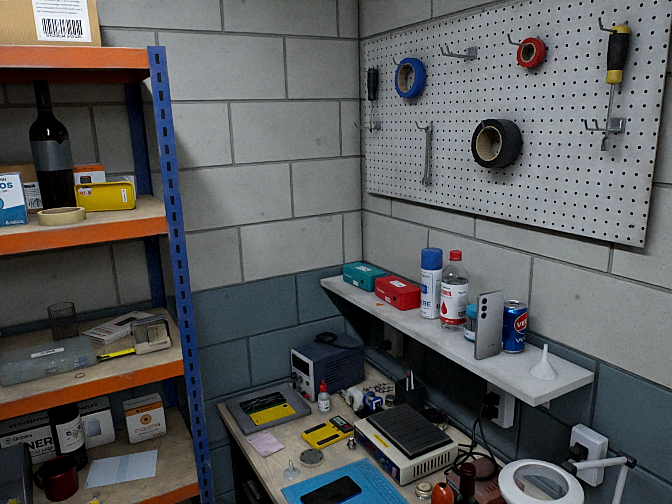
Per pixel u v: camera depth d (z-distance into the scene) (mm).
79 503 1263
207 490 1351
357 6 1715
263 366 1838
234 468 1845
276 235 1752
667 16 866
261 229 1720
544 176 1143
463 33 1292
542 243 1204
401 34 1510
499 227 1317
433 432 1441
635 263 1010
